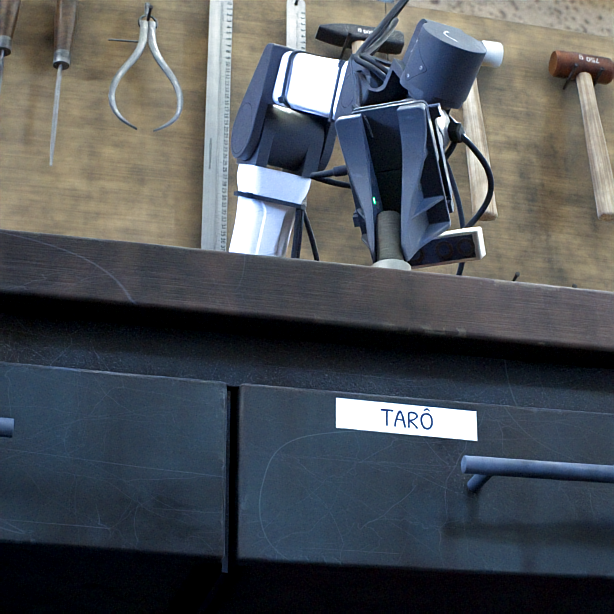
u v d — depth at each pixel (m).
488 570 1.031
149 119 1.936
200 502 1.006
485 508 1.051
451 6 2.175
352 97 1.337
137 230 1.863
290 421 1.046
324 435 1.047
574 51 2.147
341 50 2.052
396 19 1.422
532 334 1.105
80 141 1.899
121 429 1.015
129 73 1.959
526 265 1.970
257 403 1.046
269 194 1.567
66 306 1.044
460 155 2.021
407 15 2.105
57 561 1.027
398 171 1.208
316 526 1.017
